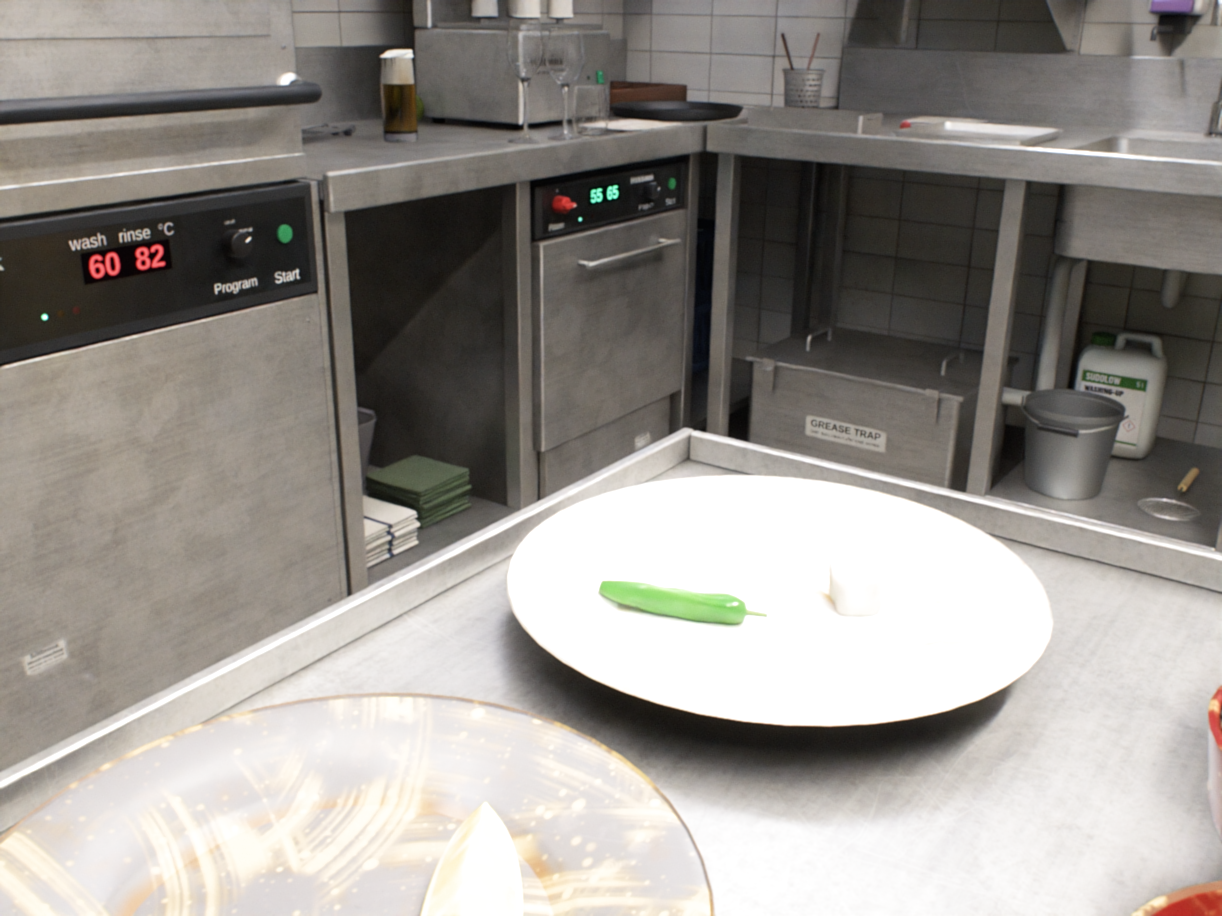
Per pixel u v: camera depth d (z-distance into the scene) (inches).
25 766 15.94
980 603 21.01
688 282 109.54
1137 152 102.68
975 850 15.70
